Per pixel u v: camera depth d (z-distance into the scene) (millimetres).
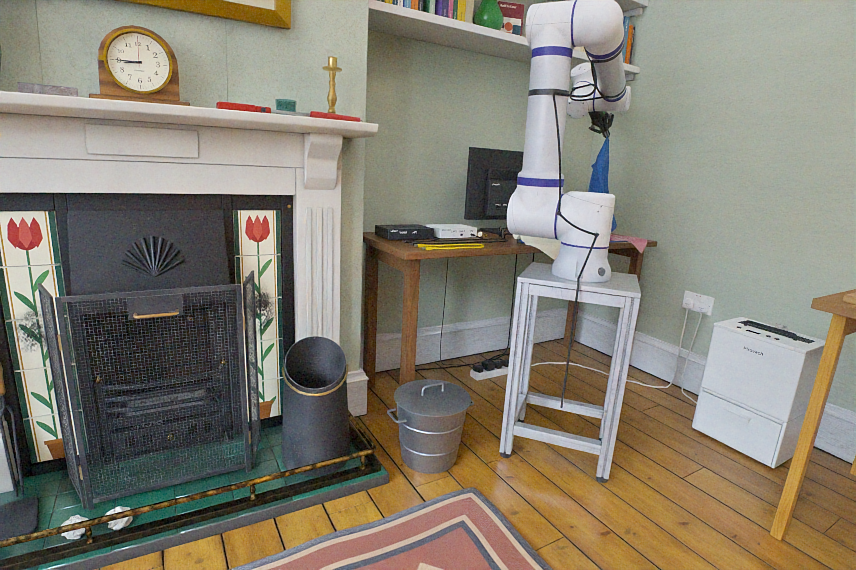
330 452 1481
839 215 1741
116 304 1185
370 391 2146
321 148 1484
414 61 2084
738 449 1784
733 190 2078
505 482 1567
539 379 2371
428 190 2274
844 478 1648
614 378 1494
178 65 1349
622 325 1452
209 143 1374
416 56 2083
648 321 2509
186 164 1361
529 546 1281
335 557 1208
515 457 1704
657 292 2450
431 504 1427
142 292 1206
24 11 1148
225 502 1305
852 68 1663
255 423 1549
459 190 2362
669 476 1632
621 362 1483
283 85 1507
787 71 1850
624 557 1265
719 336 1823
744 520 1423
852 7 1643
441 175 2290
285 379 1421
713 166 2147
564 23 1408
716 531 1373
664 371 2422
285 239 1599
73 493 1319
